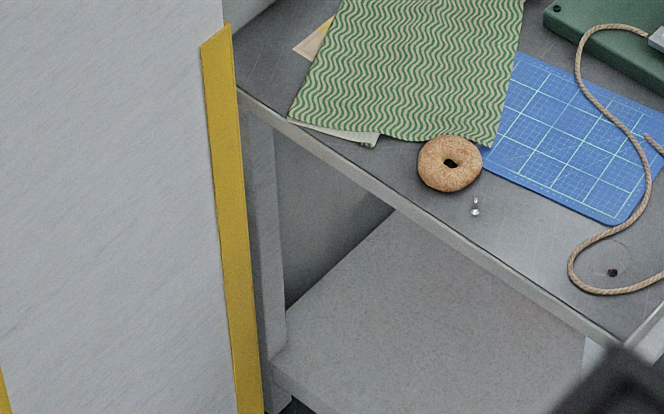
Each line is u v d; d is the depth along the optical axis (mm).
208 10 2392
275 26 2798
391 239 3399
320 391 3189
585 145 2625
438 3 2804
